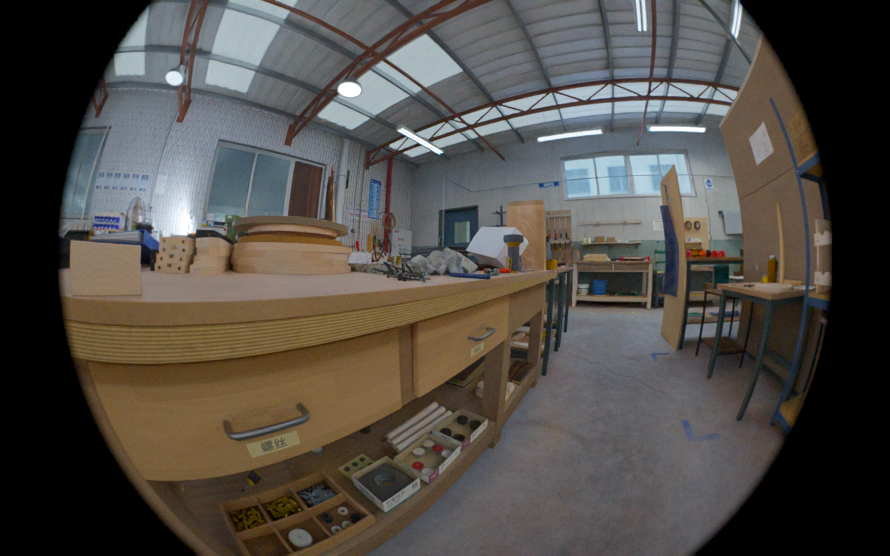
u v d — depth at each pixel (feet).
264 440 0.516
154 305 0.241
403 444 1.931
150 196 5.080
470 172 18.760
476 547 0.925
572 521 1.006
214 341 0.380
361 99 11.394
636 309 9.901
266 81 7.847
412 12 5.752
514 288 2.128
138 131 3.233
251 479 0.886
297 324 0.595
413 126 14.911
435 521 1.273
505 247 3.028
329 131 13.995
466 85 10.554
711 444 0.900
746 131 1.637
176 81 3.012
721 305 2.425
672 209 4.969
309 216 14.440
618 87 7.545
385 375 1.053
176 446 0.204
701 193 8.616
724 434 0.848
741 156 2.207
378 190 19.059
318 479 1.237
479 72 9.451
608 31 4.853
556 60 7.764
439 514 1.370
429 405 2.741
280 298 0.555
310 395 0.723
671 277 5.041
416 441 1.960
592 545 0.604
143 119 3.277
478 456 2.096
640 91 7.922
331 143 15.095
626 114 10.298
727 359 2.492
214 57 4.347
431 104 12.489
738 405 1.070
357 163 17.185
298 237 1.658
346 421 0.837
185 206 7.181
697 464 0.796
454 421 2.498
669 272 5.056
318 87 9.626
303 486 1.097
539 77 9.313
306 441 0.659
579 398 3.387
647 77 6.386
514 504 1.436
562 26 5.653
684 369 3.116
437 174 20.724
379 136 16.210
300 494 1.007
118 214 2.988
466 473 1.998
